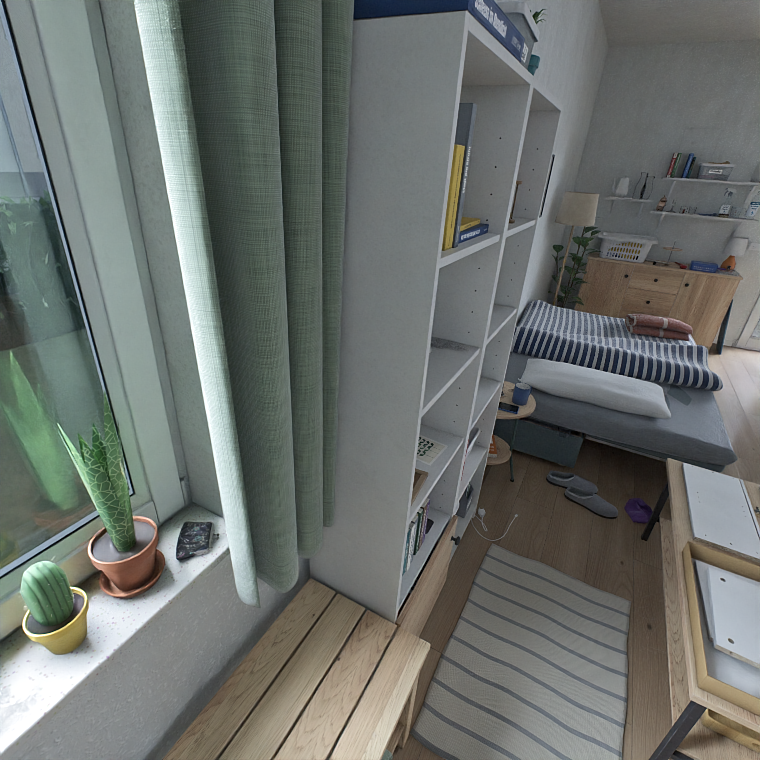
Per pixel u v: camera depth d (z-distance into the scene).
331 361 0.855
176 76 0.467
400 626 1.226
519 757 1.313
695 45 4.001
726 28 3.583
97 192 0.635
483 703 1.442
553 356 2.896
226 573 0.998
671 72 4.147
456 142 0.826
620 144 4.540
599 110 4.517
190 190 0.519
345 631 1.170
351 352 0.932
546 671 1.545
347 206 0.805
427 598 1.499
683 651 1.475
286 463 0.761
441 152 0.689
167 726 0.956
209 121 0.537
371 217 0.790
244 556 0.801
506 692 1.476
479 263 1.204
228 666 1.113
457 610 1.743
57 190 0.615
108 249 0.670
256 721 0.973
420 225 0.751
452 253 0.853
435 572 1.502
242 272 0.602
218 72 0.501
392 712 1.004
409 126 0.698
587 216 3.761
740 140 4.096
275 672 1.067
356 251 0.832
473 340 1.300
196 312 0.593
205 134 0.548
